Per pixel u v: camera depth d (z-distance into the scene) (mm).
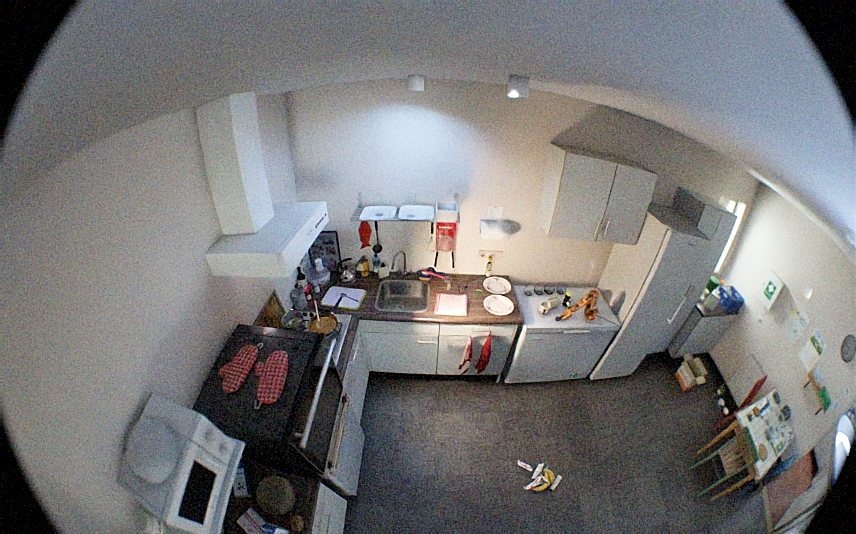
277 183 1814
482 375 2695
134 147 567
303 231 1328
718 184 1801
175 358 898
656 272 1750
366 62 743
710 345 2501
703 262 1929
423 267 2585
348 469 1586
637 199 1741
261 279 1713
